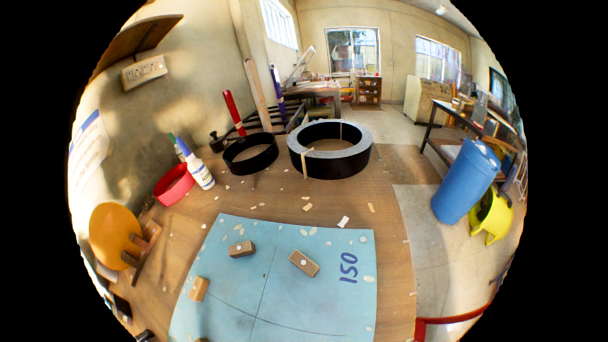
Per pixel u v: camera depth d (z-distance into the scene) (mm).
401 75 2484
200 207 250
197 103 497
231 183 292
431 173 1128
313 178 260
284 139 408
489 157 348
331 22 2027
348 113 2736
